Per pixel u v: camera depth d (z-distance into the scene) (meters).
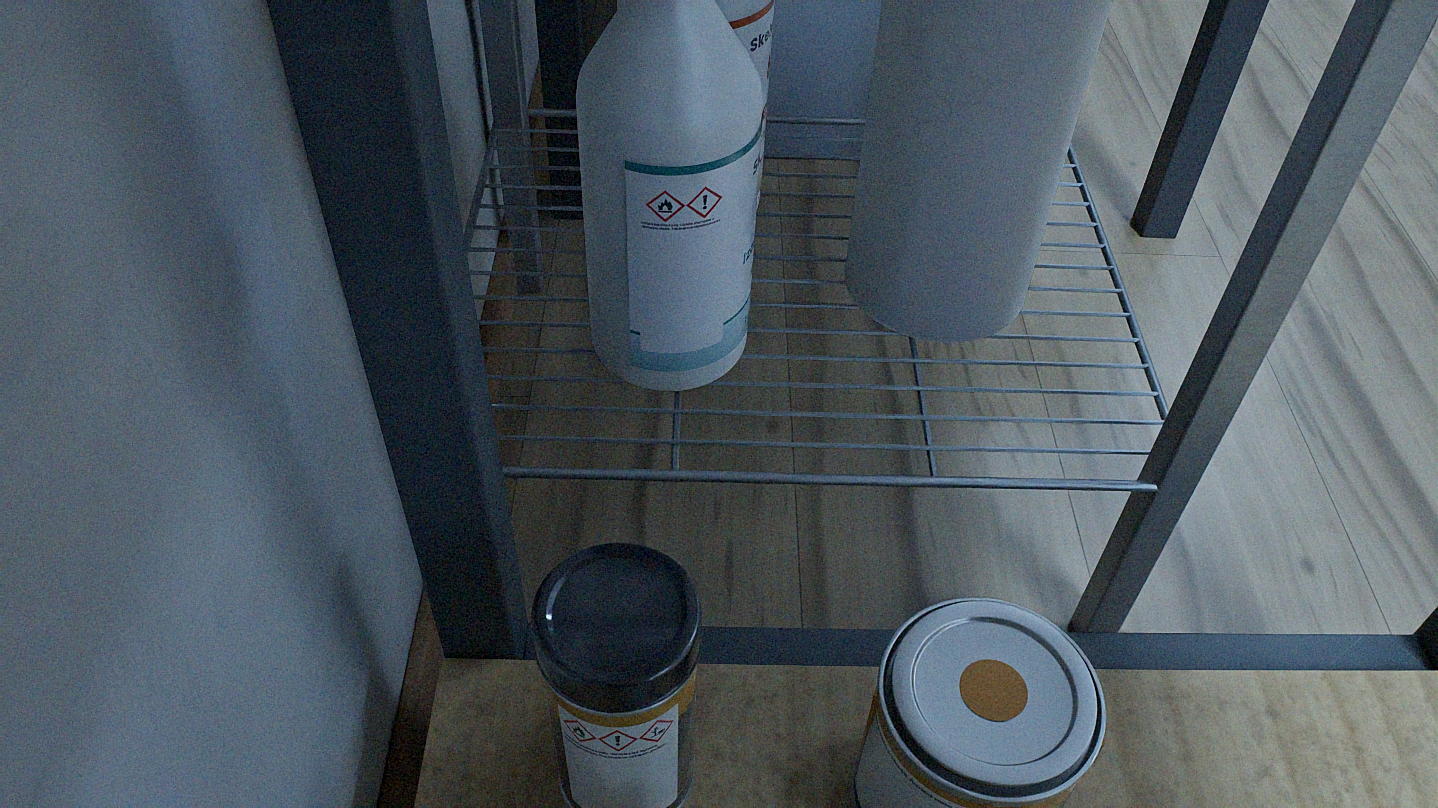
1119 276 0.706
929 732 0.408
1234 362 0.522
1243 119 1.135
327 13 0.295
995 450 0.604
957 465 0.805
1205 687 0.531
